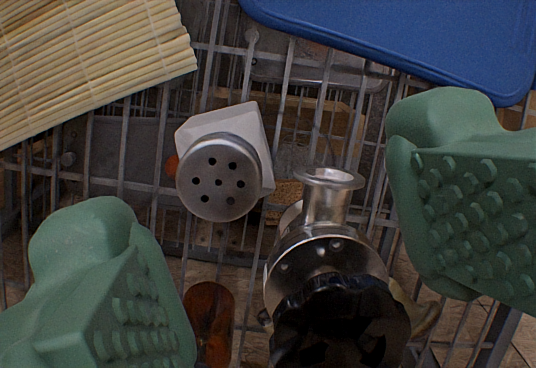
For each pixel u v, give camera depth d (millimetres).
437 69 271
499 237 53
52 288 57
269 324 317
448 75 272
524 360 551
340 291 174
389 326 177
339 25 264
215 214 211
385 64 275
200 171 205
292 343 178
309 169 261
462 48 268
